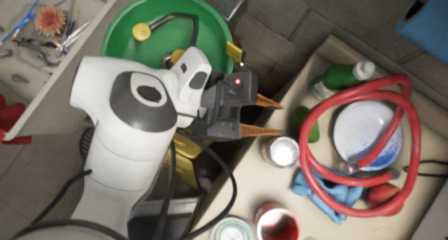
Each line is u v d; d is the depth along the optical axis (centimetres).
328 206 60.7
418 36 29.8
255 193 66.5
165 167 135.1
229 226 65.0
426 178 66.8
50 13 104.3
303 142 57.1
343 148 66.2
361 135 66.9
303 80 69.0
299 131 61.2
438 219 60.5
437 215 61.4
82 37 74.2
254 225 65.9
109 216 34.0
